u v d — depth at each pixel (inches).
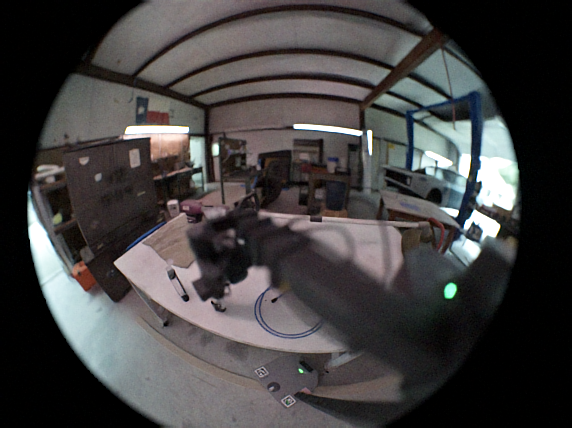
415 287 3.19
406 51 30.97
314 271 4.95
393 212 51.74
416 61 28.42
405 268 4.30
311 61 89.42
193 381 15.02
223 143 93.39
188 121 170.20
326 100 172.26
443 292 2.20
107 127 55.00
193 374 17.24
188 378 15.40
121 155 34.86
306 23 39.52
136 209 47.54
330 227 7.20
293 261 5.51
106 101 41.70
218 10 23.85
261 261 7.45
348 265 4.93
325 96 163.52
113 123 59.95
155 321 30.21
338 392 12.92
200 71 88.67
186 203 39.19
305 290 4.74
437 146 139.23
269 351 29.44
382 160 186.06
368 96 122.55
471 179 41.22
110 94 41.96
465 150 82.39
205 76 107.06
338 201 7.57
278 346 12.30
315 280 4.54
